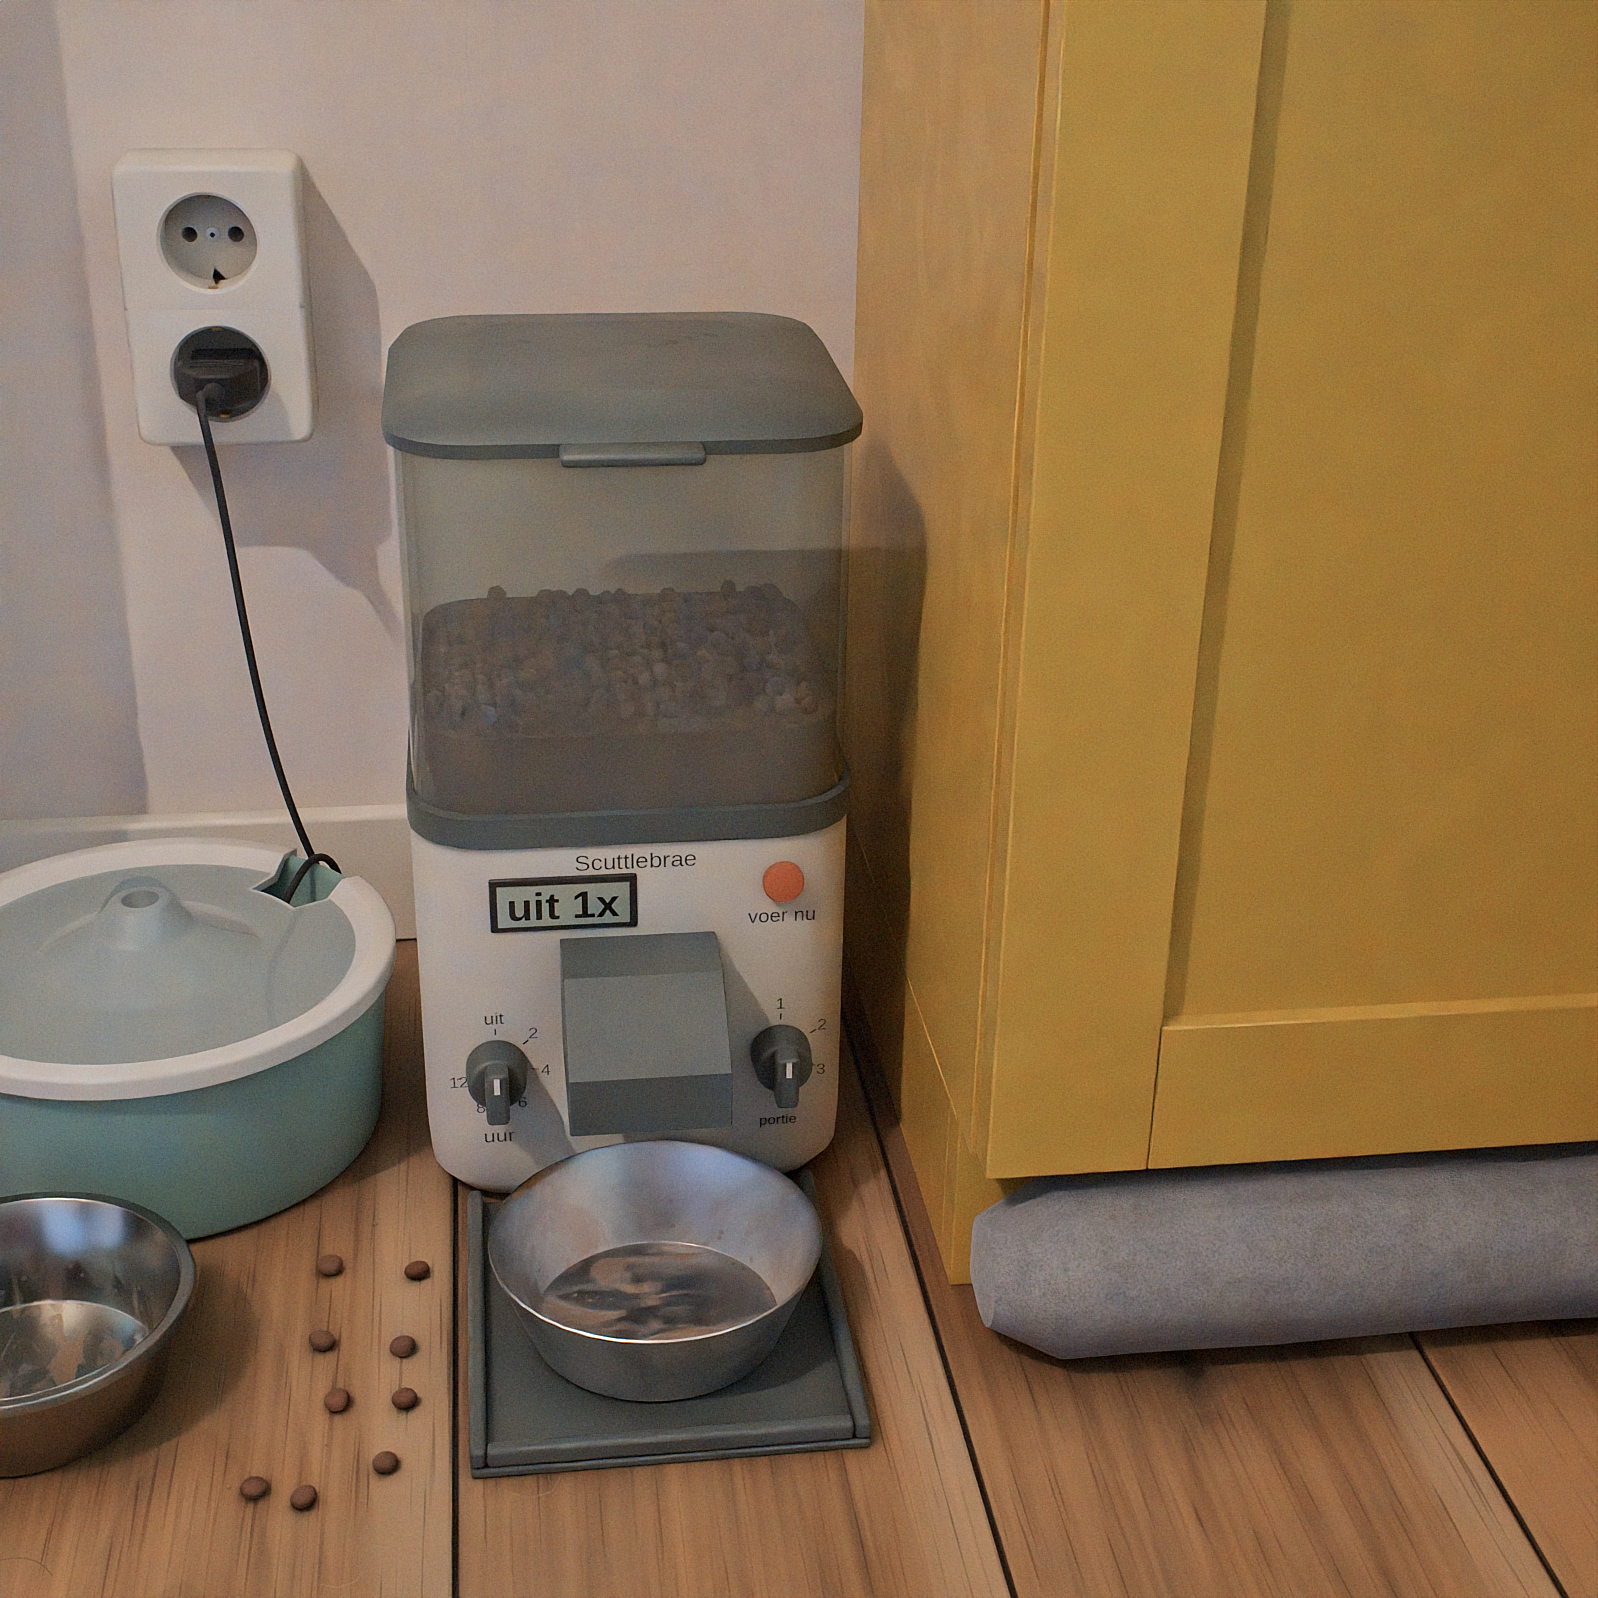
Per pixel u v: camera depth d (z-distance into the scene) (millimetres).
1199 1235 818
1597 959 820
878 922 1018
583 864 858
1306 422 714
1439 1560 758
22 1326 847
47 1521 761
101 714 1061
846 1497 779
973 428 775
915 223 863
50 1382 820
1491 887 800
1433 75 672
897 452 921
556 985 880
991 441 748
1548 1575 754
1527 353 715
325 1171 926
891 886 979
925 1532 764
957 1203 867
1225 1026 801
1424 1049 817
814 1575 746
